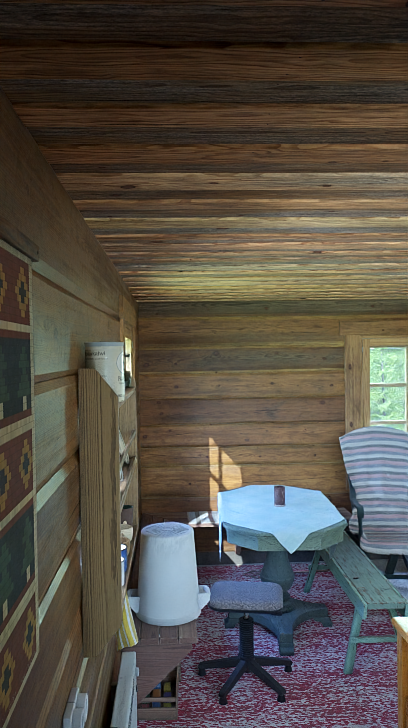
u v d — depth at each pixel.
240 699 3.186
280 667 3.502
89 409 1.693
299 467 5.245
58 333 1.427
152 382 5.171
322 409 5.245
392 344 5.263
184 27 0.811
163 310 5.165
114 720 2.135
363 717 3.013
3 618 0.891
